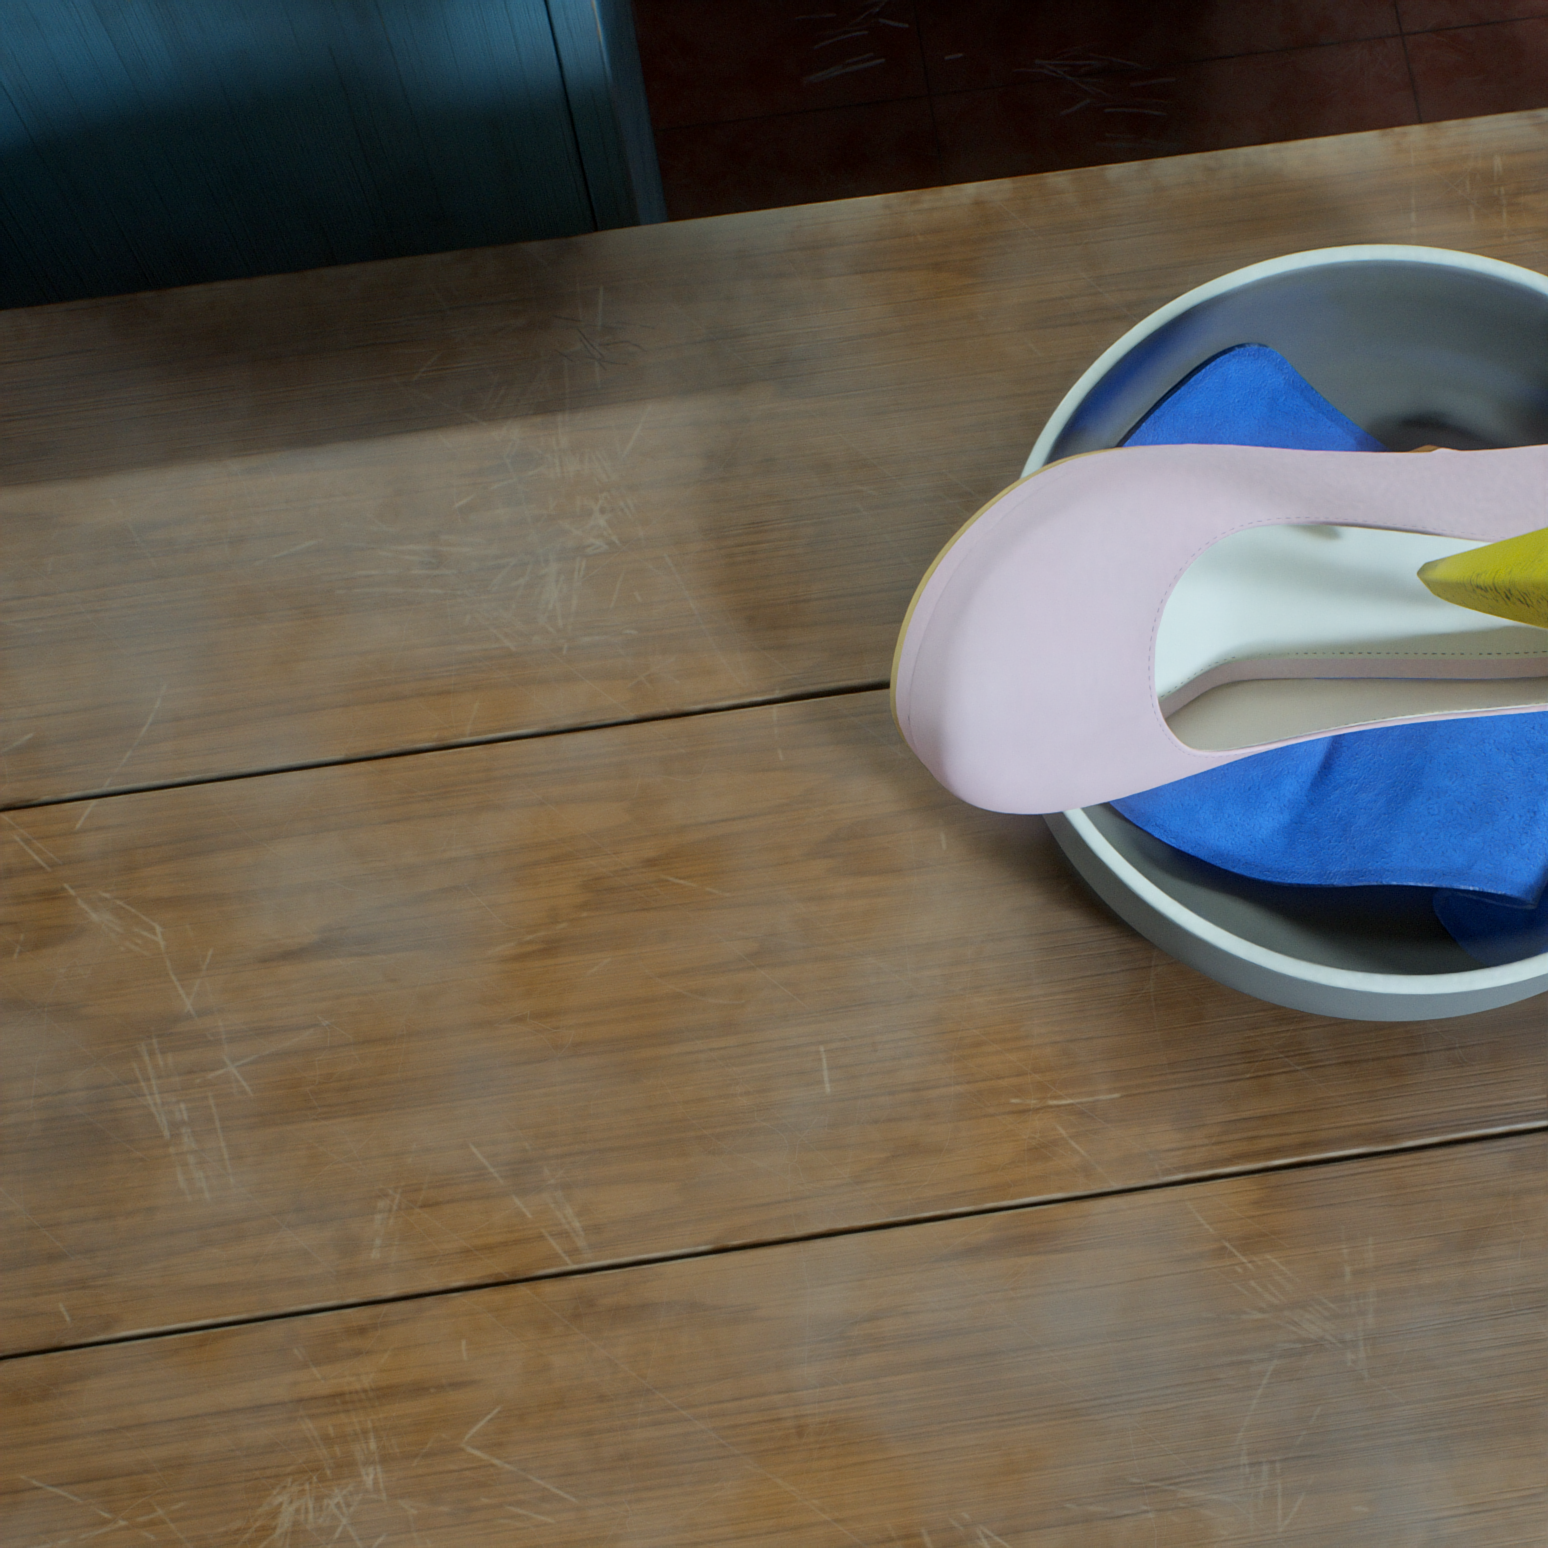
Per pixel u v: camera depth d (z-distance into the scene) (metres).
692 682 0.920
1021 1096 0.890
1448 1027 0.897
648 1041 0.892
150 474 0.933
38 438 0.936
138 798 0.908
